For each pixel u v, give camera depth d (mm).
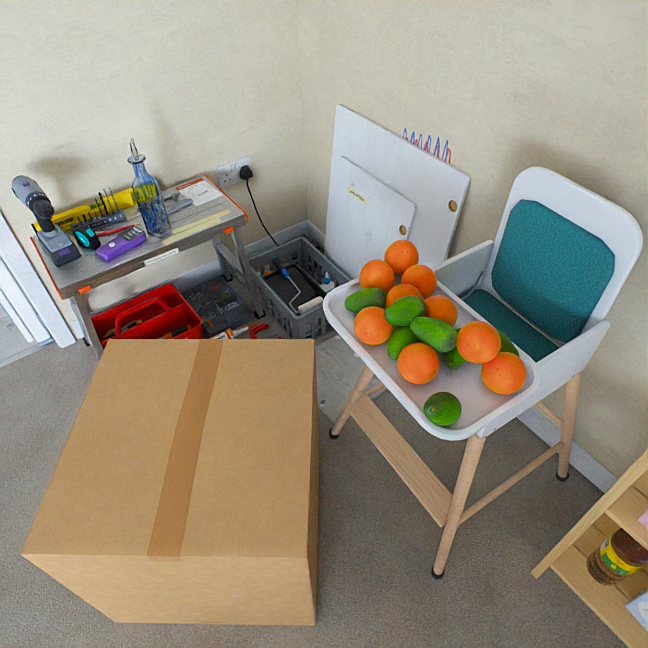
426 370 854
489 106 1200
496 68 1140
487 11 1096
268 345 1192
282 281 1914
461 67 1217
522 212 1076
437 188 1437
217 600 1072
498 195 1298
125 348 1195
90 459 995
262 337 1902
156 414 1065
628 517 954
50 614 1269
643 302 1097
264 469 973
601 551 1136
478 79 1192
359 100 1591
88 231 1455
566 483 1478
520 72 1096
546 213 1024
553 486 1473
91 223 1546
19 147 1411
